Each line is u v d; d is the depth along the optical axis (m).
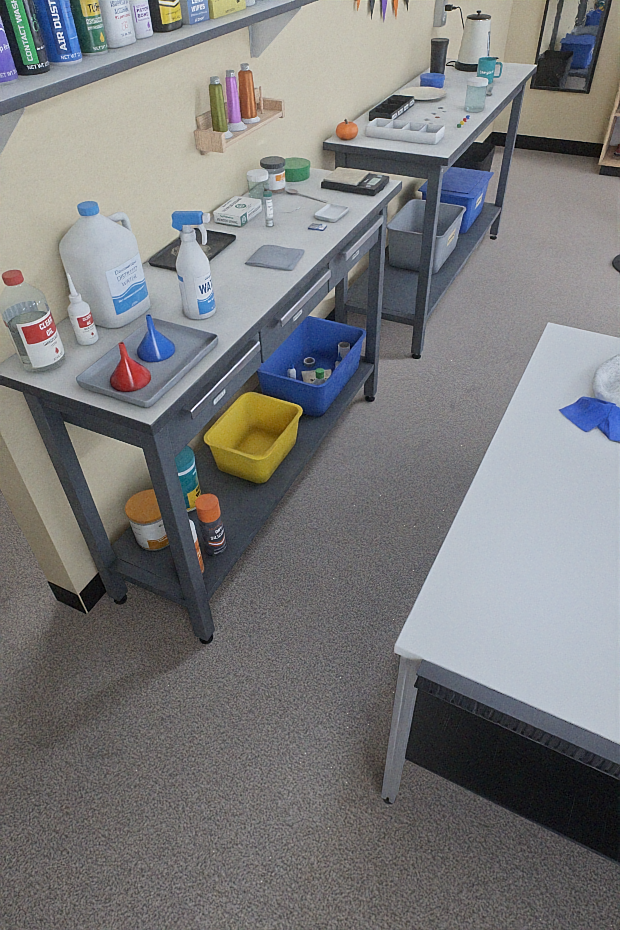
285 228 1.881
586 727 0.952
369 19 2.548
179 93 1.683
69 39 1.180
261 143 2.105
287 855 1.488
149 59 1.285
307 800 1.573
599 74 4.471
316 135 2.430
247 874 1.462
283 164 2.025
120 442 1.889
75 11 1.204
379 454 2.478
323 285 1.902
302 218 1.930
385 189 2.080
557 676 1.012
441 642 1.061
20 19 1.093
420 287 2.695
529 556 1.186
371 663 1.836
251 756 1.655
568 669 1.020
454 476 2.380
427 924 1.384
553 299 3.299
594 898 1.410
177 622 1.954
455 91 2.918
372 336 2.493
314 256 1.743
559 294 3.334
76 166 1.448
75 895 1.441
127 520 2.039
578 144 4.795
